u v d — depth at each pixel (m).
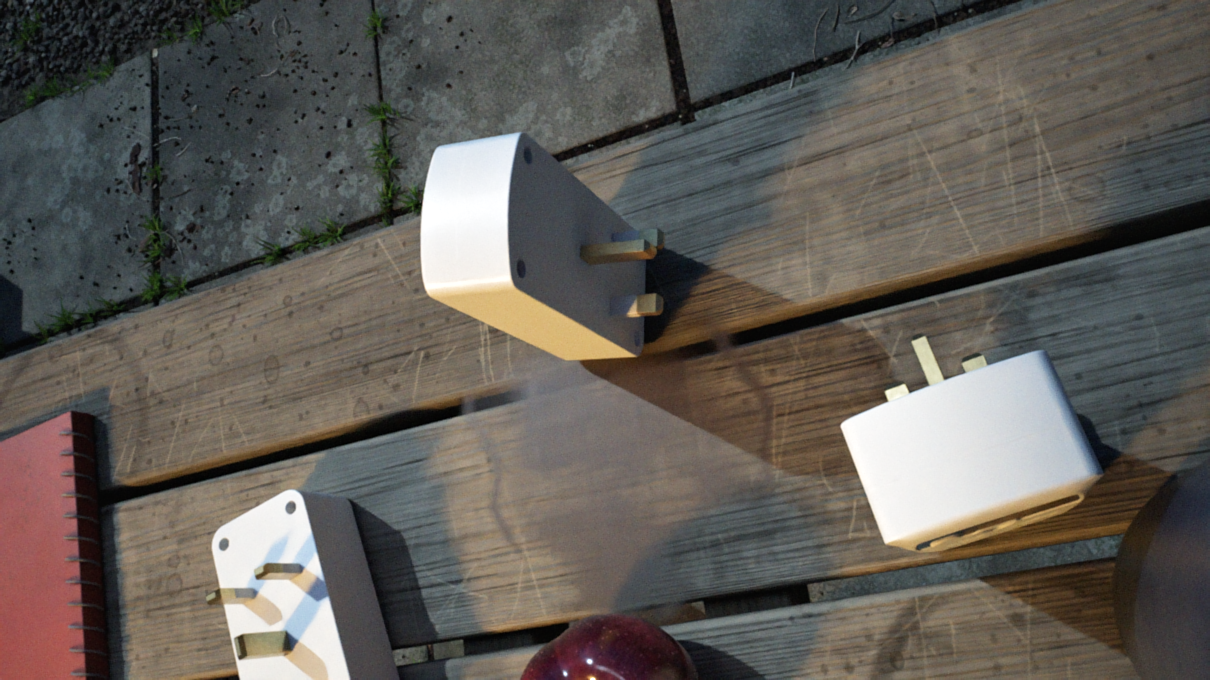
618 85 1.237
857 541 0.294
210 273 1.458
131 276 1.525
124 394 0.435
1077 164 0.293
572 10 1.292
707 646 0.305
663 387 0.331
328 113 1.430
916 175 0.312
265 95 1.493
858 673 0.286
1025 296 0.291
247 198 1.458
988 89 0.309
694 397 0.325
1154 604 0.180
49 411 0.453
